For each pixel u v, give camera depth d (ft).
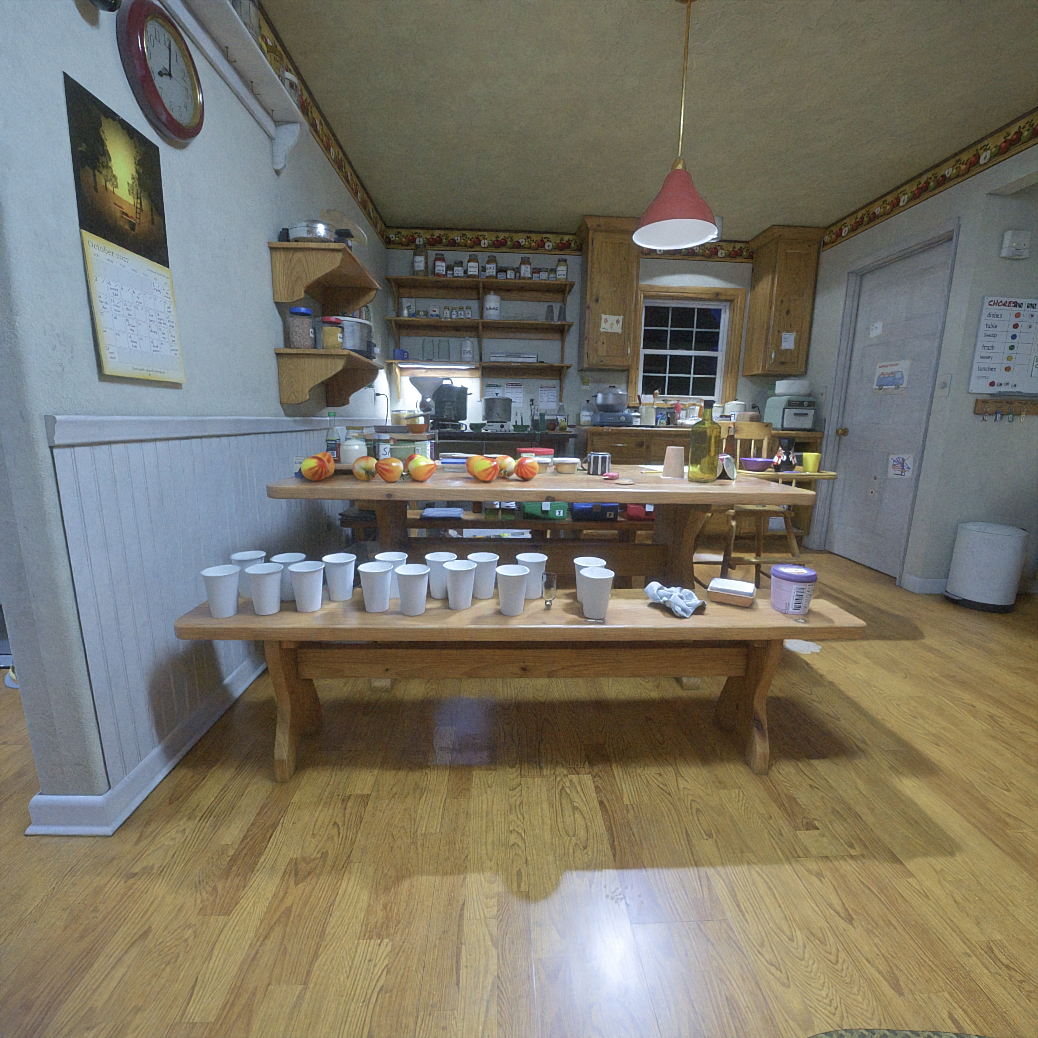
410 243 12.551
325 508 8.273
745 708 4.525
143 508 3.947
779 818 3.848
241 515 5.512
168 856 3.385
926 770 4.398
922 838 3.653
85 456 3.365
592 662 4.438
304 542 7.369
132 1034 2.367
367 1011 2.515
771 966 2.764
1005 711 5.333
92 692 3.459
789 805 3.983
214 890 3.151
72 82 3.168
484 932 2.942
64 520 3.201
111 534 3.611
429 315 12.352
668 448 5.871
